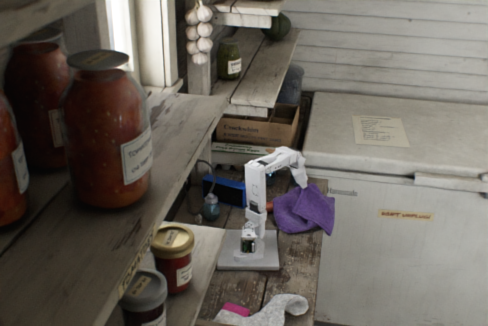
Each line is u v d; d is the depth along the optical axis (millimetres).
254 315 1313
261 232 1524
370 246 2108
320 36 2457
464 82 2437
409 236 2055
